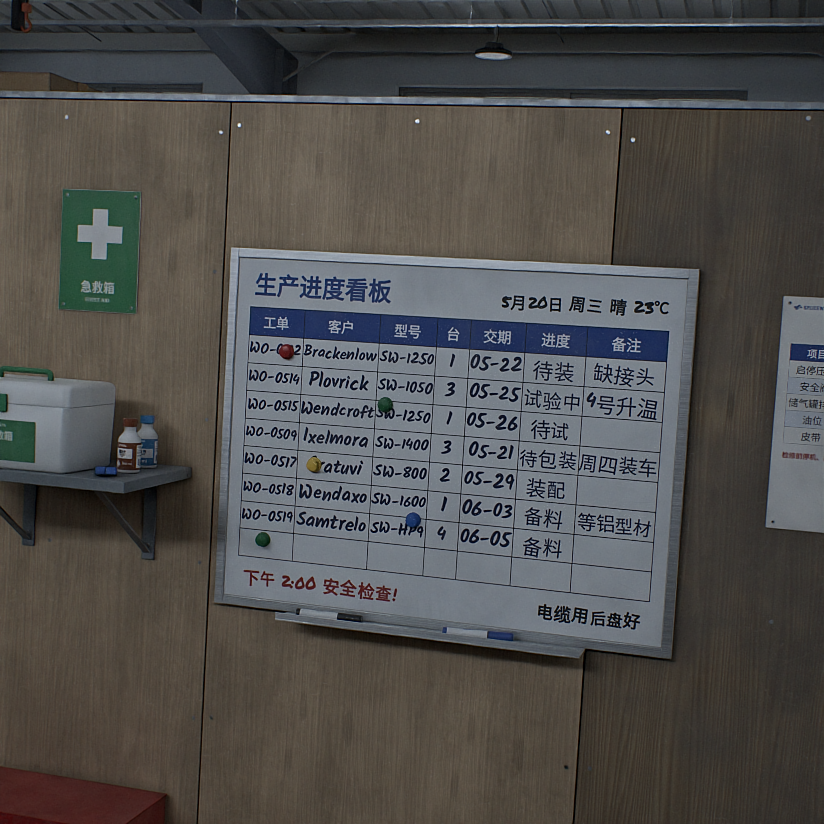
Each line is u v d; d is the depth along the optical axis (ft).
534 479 8.399
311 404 8.777
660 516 8.198
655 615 8.241
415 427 8.592
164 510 9.166
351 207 8.678
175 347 9.074
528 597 8.453
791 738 8.111
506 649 8.274
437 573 8.607
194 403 9.060
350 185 8.671
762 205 7.980
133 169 9.084
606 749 8.424
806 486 7.993
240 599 8.981
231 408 8.922
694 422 8.160
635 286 8.161
